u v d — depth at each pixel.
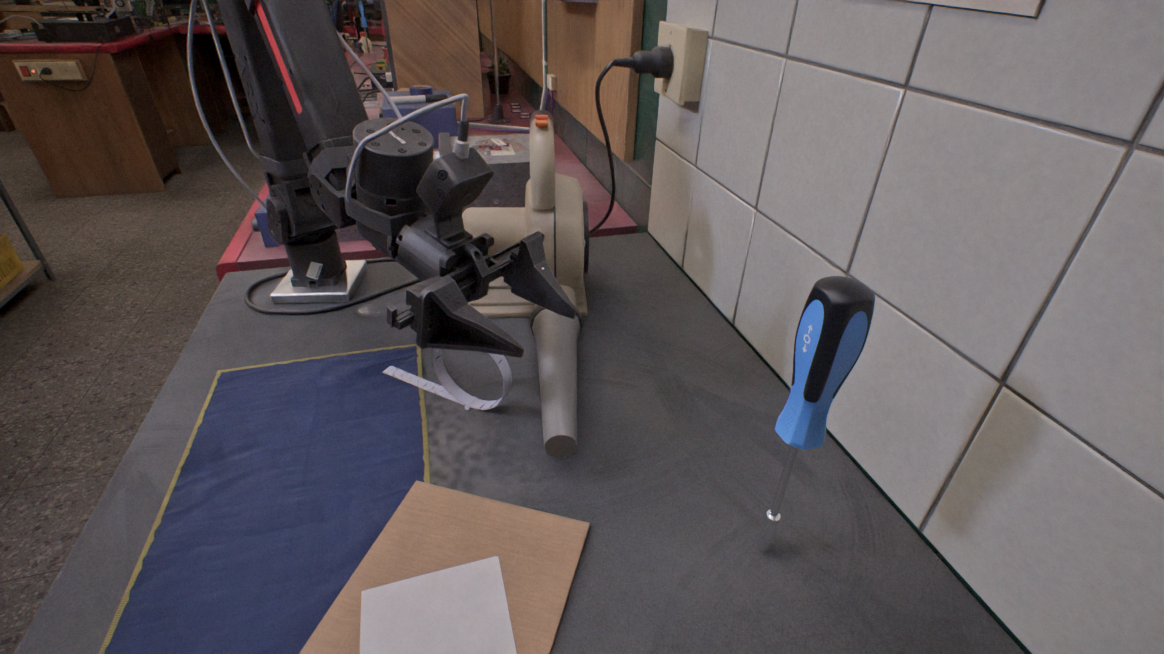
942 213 0.375
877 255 0.435
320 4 0.486
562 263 0.609
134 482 0.447
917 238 0.397
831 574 0.399
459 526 0.416
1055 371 0.317
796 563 0.405
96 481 1.492
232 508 0.428
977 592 0.387
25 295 2.270
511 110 1.654
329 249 0.681
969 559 0.390
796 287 0.541
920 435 0.418
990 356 0.355
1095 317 0.294
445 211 0.438
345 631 0.349
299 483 0.450
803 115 0.498
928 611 0.378
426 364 0.590
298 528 0.415
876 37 0.409
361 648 0.340
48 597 0.366
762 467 0.483
